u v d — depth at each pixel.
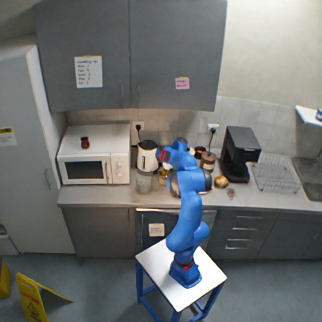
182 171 1.391
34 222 2.349
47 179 1.890
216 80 1.476
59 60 1.379
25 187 2.008
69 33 1.236
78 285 2.638
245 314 2.458
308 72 1.586
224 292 2.583
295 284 2.598
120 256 2.596
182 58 1.374
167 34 1.252
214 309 2.497
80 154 1.850
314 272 2.661
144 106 1.660
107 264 2.756
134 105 1.655
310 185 2.320
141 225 2.158
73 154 1.852
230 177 2.046
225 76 1.750
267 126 2.060
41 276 2.686
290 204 1.965
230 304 2.517
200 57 1.359
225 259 2.733
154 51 1.346
